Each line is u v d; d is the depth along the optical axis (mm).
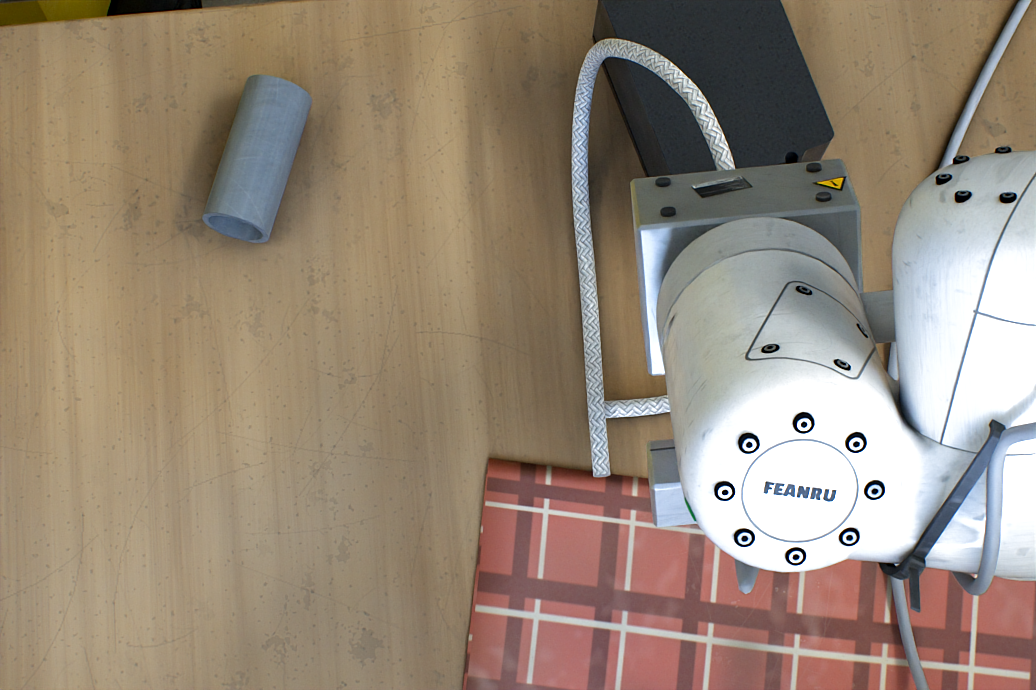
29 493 1028
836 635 1005
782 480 726
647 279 857
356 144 1078
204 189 1071
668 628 1006
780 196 861
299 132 1061
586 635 1005
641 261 855
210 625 1010
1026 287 696
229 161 1045
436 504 1026
